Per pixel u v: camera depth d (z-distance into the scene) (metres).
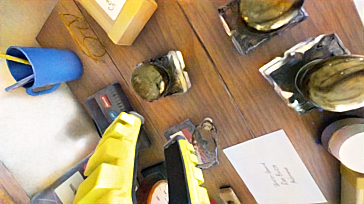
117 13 0.212
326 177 0.223
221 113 0.248
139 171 0.366
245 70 0.215
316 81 0.120
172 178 0.099
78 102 0.378
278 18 0.114
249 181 0.269
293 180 0.241
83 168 0.219
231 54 0.215
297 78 0.150
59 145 0.302
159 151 0.322
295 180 0.240
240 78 0.221
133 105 0.306
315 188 0.233
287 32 0.186
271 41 0.194
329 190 0.228
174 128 0.272
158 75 0.167
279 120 0.221
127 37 0.236
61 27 0.306
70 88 0.356
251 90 0.221
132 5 0.201
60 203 0.182
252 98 0.224
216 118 0.254
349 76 0.109
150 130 0.312
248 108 0.230
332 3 0.165
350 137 0.162
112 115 0.295
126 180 0.061
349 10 0.162
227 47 0.214
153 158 0.335
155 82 0.168
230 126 0.250
